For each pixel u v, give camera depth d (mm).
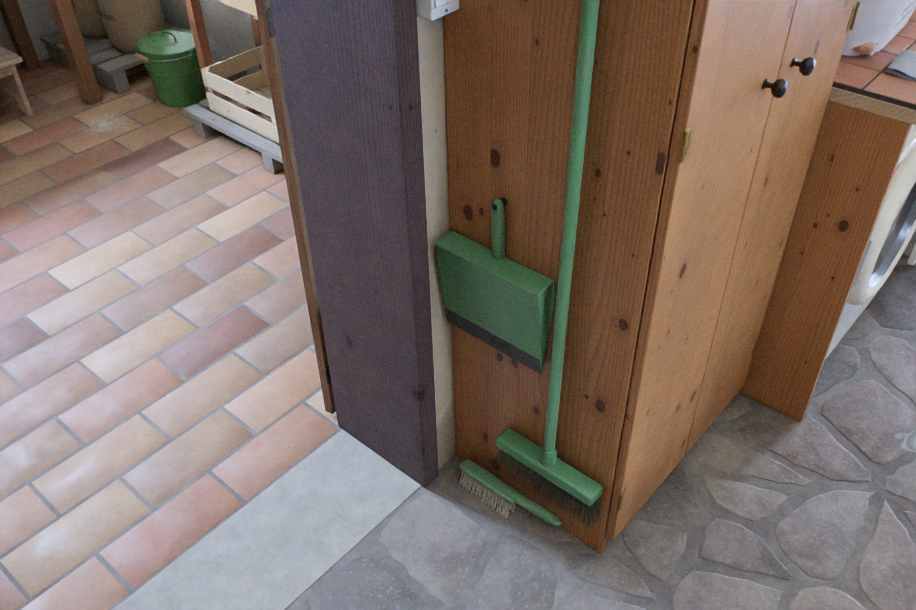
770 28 1255
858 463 2045
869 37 1704
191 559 1858
